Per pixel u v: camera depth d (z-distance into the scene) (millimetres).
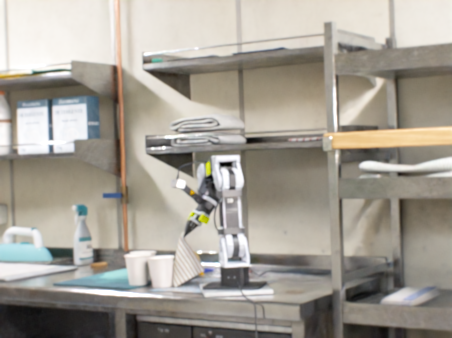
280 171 3267
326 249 3178
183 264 2921
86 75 3459
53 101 3602
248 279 2796
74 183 3796
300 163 3223
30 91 3915
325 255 3157
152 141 3246
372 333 2934
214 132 3174
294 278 3031
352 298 2808
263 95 3295
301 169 3221
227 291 2700
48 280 3206
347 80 3115
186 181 3490
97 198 3731
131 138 3627
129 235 3648
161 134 3547
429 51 2441
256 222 3328
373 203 3078
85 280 3135
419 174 2988
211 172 2856
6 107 3774
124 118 3643
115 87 3606
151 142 3240
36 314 3347
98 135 3588
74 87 3779
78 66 3421
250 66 3218
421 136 2433
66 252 3800
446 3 2921
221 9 3380
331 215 2608
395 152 2992
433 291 2805
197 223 2955
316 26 3172
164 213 3551
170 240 3540
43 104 3636
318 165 3185
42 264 3665
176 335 2819
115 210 3683
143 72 3585
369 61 2534
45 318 3387
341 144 2560
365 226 3097
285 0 3235
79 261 3620
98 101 3594
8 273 3376
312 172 3198
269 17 3272
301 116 3215
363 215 3099
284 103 3250
